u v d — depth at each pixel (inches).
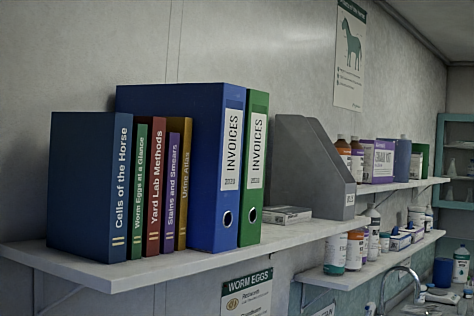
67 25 39.05
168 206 36.69
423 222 115.85
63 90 39.31
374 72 98.64
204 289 56.70
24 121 36.48
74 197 33.92
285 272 72.65
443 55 147.14
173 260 34.83
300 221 57.02
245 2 59.83
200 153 38.54
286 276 73.00
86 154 33.30
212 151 37.95
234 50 58.61
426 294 125.61
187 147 38.07
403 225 123.45
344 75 85.73
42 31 37.13
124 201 33.02
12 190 35.95
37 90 37.25
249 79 61.63
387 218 111.66
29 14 35.98
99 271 30.26
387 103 106.48
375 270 79.91
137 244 34.24
